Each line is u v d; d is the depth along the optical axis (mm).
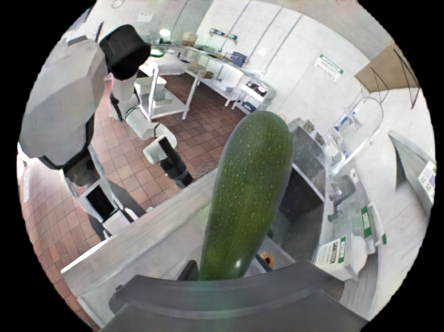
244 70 2575
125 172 1127
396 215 175
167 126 1782
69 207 576
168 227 280
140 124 419
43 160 79
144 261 213
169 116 1935
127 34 144
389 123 424
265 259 322
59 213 454
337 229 504
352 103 1686
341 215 554
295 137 1081
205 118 2301
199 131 2006
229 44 2667
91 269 115
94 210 317
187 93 2675
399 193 203
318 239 462
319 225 539
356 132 1024
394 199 226
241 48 2574
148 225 259
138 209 862
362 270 182
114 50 154
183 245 280
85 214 671
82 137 189
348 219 474
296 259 472
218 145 1990
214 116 2472
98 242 623
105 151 1114
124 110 393
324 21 957
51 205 400
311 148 1444
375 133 617
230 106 3098
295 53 1957
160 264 226
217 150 1913
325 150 1250
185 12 1944
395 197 223
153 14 1440
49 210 354
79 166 246
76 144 178
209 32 2480
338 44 1201
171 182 1320
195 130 1982
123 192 870
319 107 2241
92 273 111
